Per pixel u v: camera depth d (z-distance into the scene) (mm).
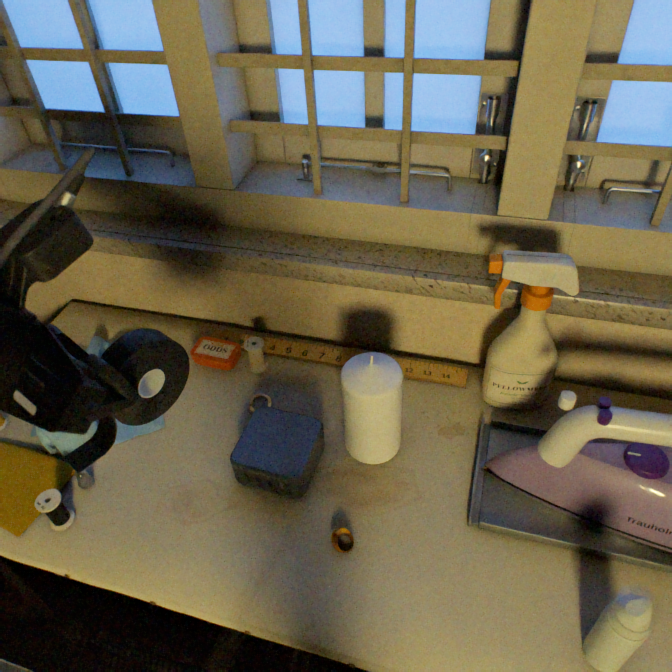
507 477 643
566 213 696
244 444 667
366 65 648
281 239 803
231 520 649
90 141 926
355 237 787
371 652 542
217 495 674
